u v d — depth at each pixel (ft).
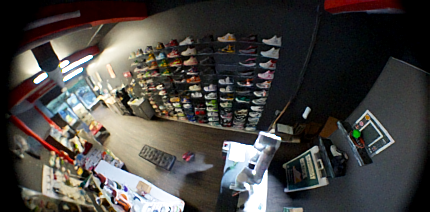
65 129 5.515
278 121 7.776
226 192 3.172
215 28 4.236
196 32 4.542
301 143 7.692
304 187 3.526
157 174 6.318
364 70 2.319
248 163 4.057
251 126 8.303
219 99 7.698
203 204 4.894
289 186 4.717
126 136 9.082
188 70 6.040
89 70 9.100
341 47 2.532
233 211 2.582
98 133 7.611
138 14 3.225
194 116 9.310
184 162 7.283
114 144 8.049
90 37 3.141
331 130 5.865
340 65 3.161
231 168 3.946
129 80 8.524
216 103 7.519
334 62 3.266
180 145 8.519
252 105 7.316
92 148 3.591
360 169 1.166
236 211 2.567
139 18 3.557
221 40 4.255
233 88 6.703
